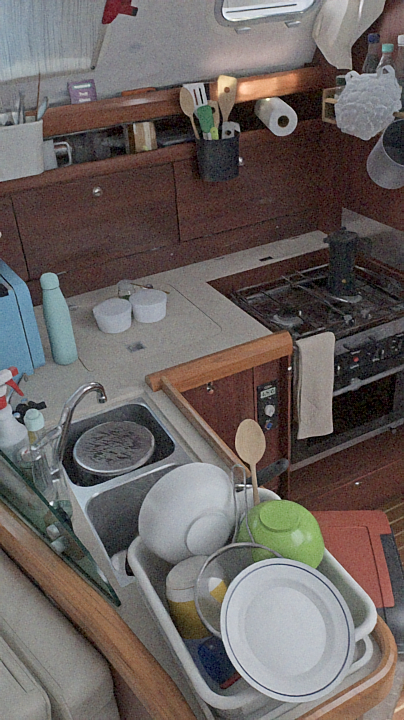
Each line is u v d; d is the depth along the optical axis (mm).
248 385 1878
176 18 1900
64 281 2151
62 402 1647
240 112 2617
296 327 2063
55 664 1053
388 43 1946
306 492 2185
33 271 2084
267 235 2457
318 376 1898
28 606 1153
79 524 1276
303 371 1873
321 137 2372
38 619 1129
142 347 1865
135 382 1703
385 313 2101
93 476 1454
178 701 914
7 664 1048
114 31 1845
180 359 1788
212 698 849
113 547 1450
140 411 1654
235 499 1061
